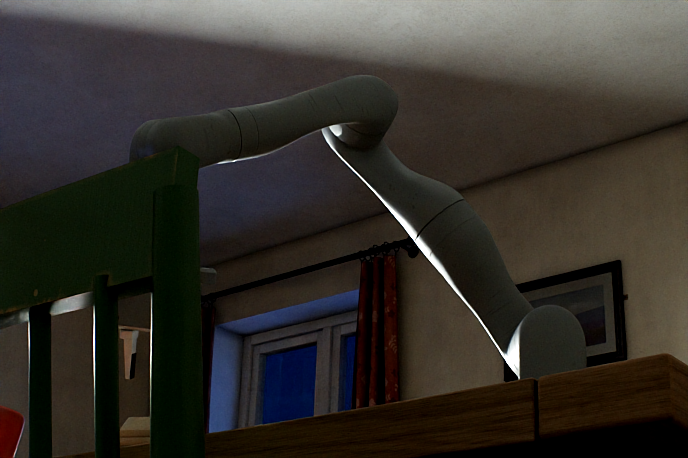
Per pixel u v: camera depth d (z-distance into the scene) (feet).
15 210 2.251
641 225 11.822
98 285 1.985
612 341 11.538
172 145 4.392
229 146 4.612
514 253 12.809
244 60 11.114
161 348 1.843
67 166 13.445
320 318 15.333
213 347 15.658
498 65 11.027
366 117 4.944
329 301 14.688
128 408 15.725
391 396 12.858
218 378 15.588
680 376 1.666
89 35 10.766
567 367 4.568
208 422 14.881
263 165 13.246
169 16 10.433
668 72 10.995
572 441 1.745
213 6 10.264
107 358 1.947
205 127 4.520
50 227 2.152
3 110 12.199
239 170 13.391
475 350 12.692
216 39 10.777
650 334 11.302
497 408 1.820
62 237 2.116
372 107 4.966
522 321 4.681
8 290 2.163
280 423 2.130
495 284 4.877
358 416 2.009
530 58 10.883
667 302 11.300
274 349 15.788
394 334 13.200
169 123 4.422
